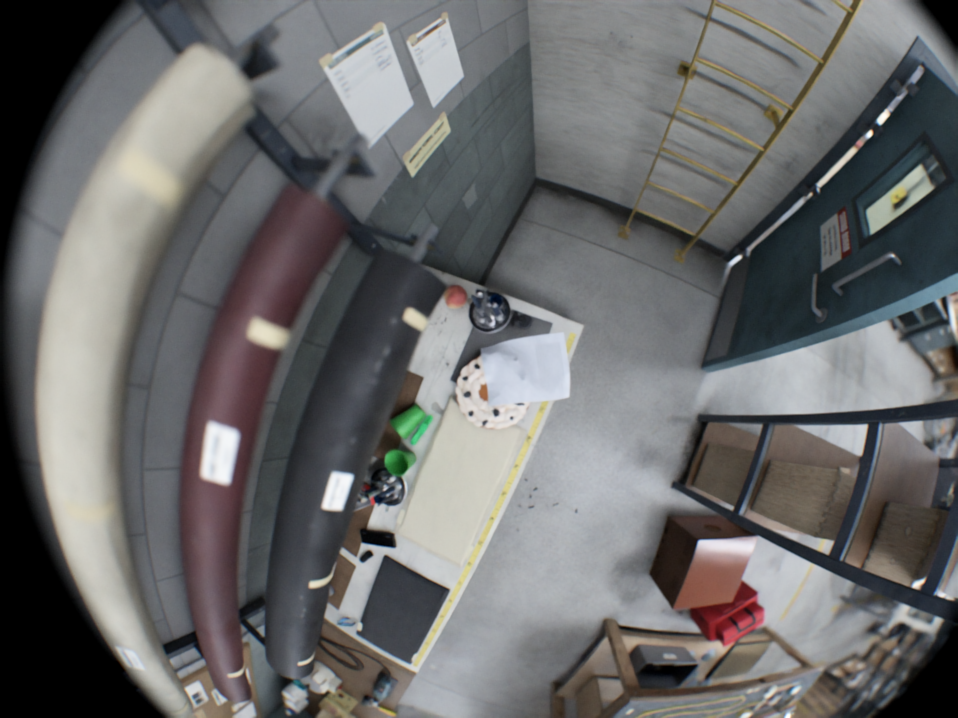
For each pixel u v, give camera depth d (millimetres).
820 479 615
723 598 999
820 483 605
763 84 671
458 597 770
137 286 121
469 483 865
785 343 960
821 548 1259
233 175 323
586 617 1410
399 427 850
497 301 932
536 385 911
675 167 1428
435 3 461
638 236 2019
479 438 897
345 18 308
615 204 2002
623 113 1245
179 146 108
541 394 914
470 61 764
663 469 1640
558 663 1298
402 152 754
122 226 80
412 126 729
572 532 1588
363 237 732
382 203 789
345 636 710
